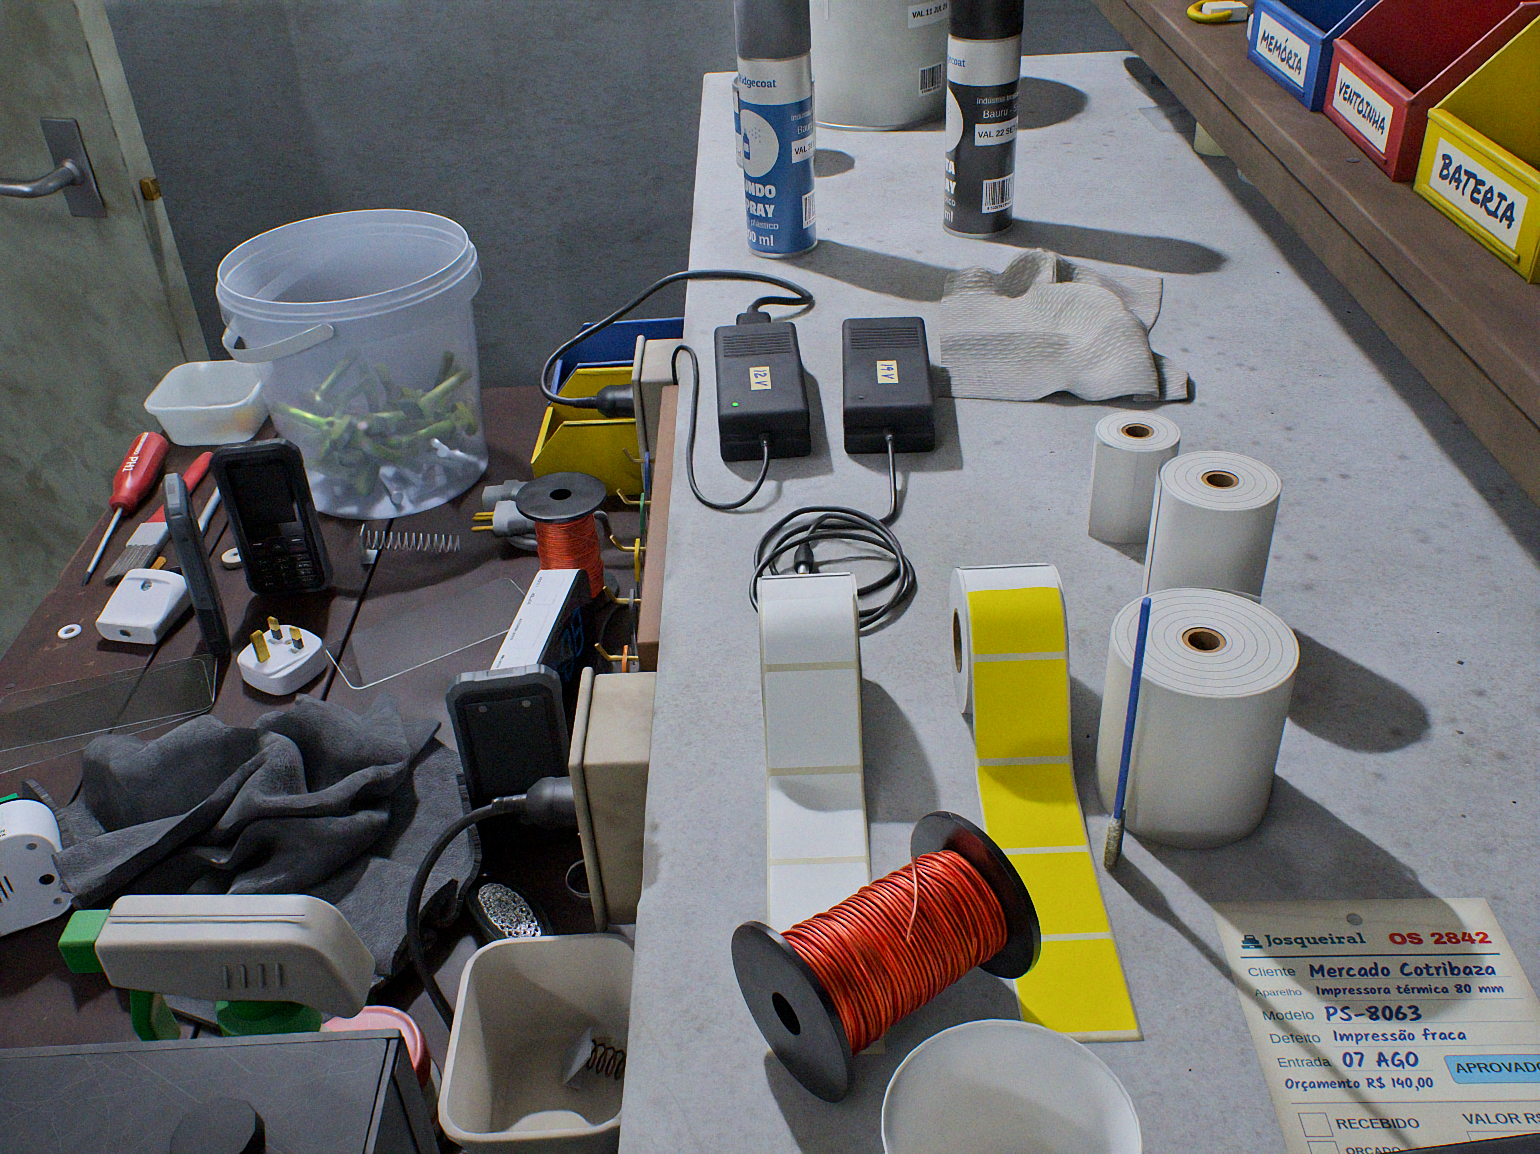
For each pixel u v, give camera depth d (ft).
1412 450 2.686
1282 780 1.969
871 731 2.097
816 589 2.034
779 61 3.345
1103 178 3.997
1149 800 1.850
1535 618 2.242
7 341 4.855
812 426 2.880
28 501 5.293
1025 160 4.155
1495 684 2.115
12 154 4.395
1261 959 1.715
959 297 3.360
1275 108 2.403
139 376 4.773
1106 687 1.869
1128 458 2.377
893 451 2.672
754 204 3.571
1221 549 2.105
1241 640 1.811
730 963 1.752
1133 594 2.348
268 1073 1.235
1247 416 2.826
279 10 4.958
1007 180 3.607
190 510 3.158
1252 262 3.457
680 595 2.410
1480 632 2.220
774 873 1.868
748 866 1.885
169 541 3.784
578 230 5.433
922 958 1.555
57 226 4.506
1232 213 3.730
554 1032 2.397
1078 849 1.876
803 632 1.987
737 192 4.050
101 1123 1.202
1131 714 1.706
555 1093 2.303
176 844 2.636
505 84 5.114
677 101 5.157
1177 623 1.847
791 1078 1.611
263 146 5.232
